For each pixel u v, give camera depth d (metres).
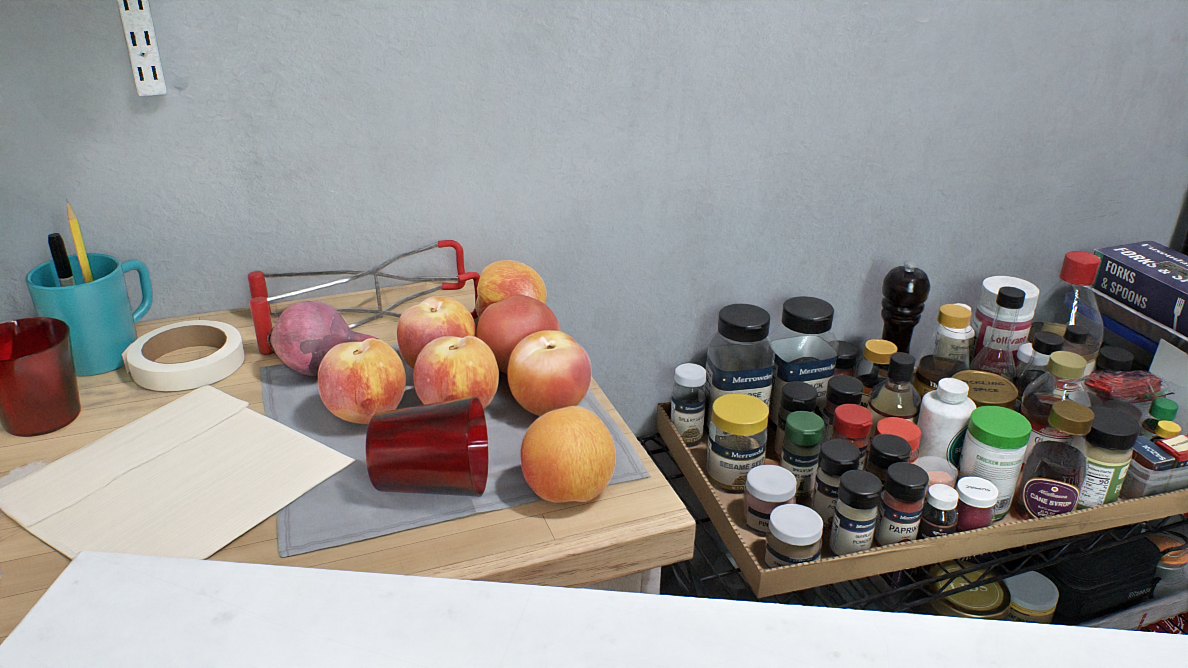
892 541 1.064
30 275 0.882
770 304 1.305
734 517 1.137
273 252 1.024
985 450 1.095
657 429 1.303
